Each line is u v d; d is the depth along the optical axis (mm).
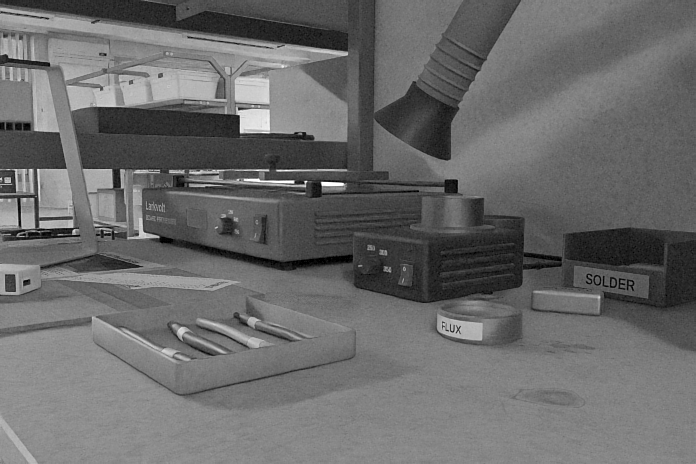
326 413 361
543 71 1055
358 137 1352
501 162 1127
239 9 1883
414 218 934
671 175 909
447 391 397
